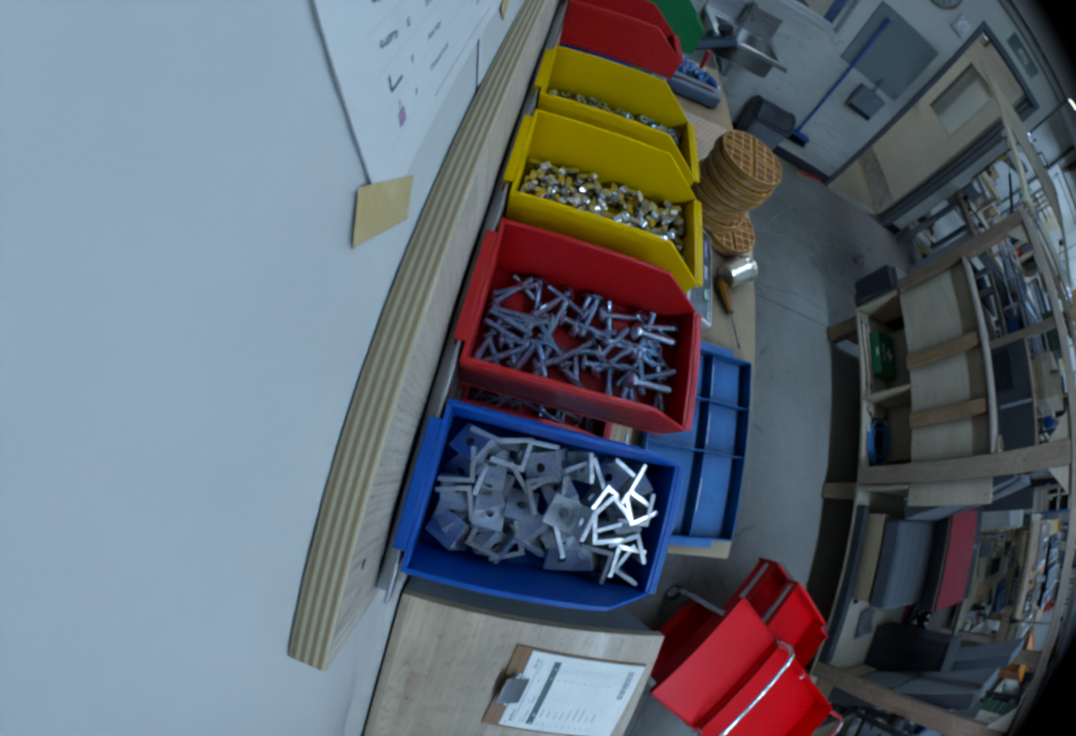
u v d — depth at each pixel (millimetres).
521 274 317
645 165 307
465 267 245
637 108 367
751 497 1547
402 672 603
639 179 327
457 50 138
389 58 87
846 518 1495
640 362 294
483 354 300
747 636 747
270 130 58
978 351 682
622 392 287
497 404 460
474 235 245
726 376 778
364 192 105
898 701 434
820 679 937
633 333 286
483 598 740
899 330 1362
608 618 727
